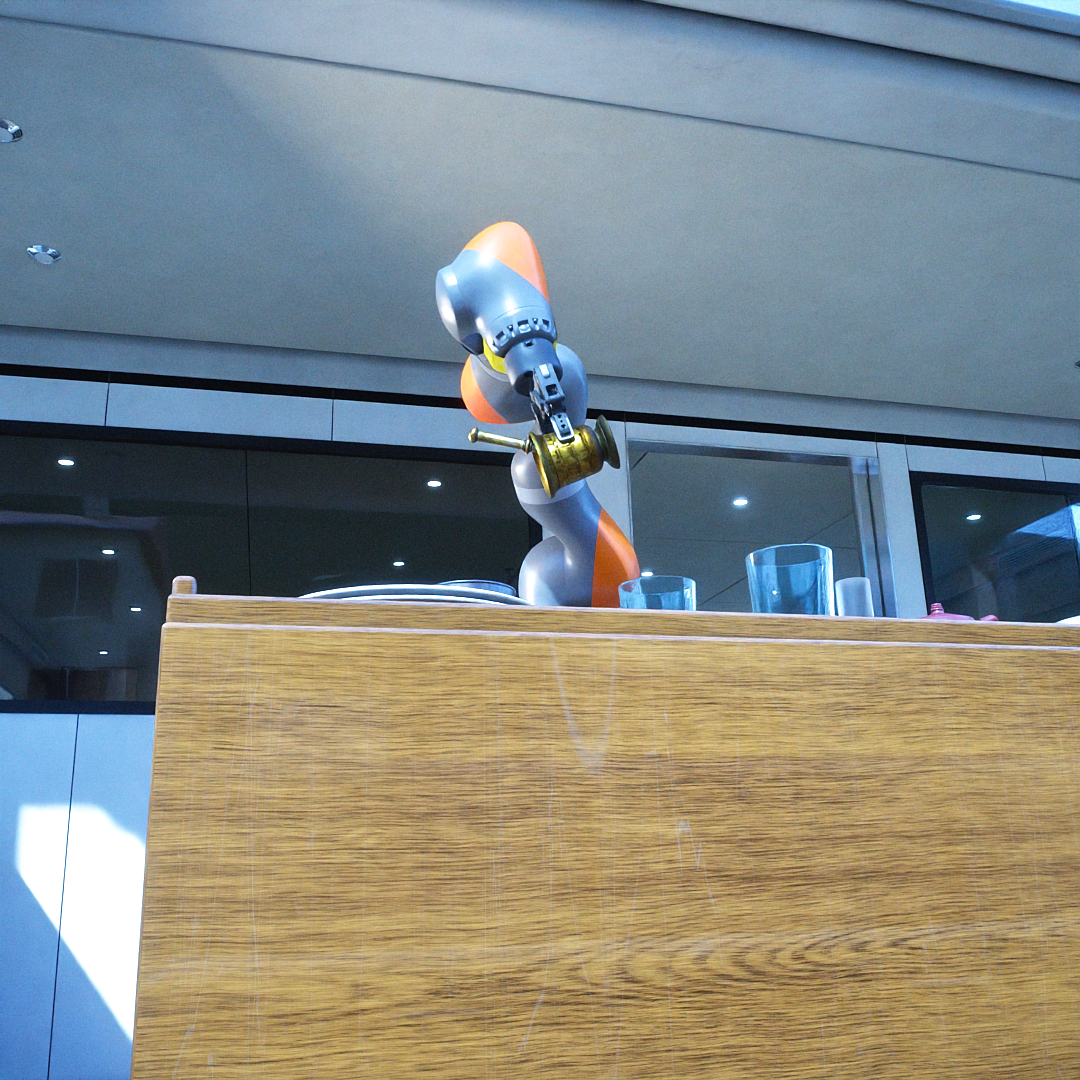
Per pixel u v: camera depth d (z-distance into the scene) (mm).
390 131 2309
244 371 3244
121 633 6306
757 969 750
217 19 1999
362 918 697
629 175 2481
